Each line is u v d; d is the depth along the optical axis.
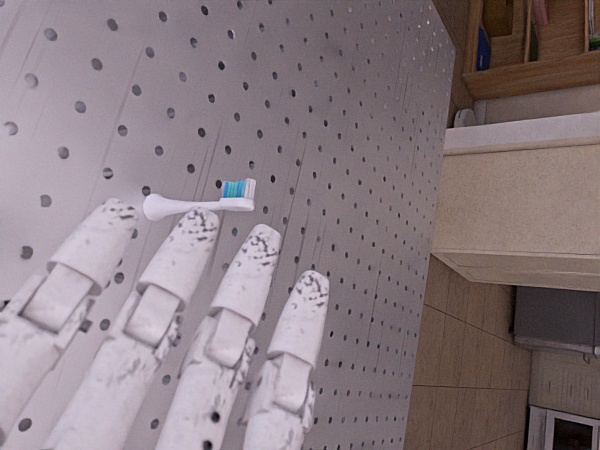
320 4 0.393
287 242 0.358
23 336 0.086
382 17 0.490
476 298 3.430
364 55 0.458
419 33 0.575
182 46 0.273
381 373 0.494
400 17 0.528
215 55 0.295
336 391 0.420
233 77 0.308
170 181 0.267
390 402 0.513
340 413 0.425
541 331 4.171
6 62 0.195
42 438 0.208
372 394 0.477
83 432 0.080
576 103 2.917
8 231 0.197
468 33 3.198
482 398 3.618
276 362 0.121
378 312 0.486
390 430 0.514
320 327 0.129
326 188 0.402
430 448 2.677
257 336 0.330
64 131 0.216
